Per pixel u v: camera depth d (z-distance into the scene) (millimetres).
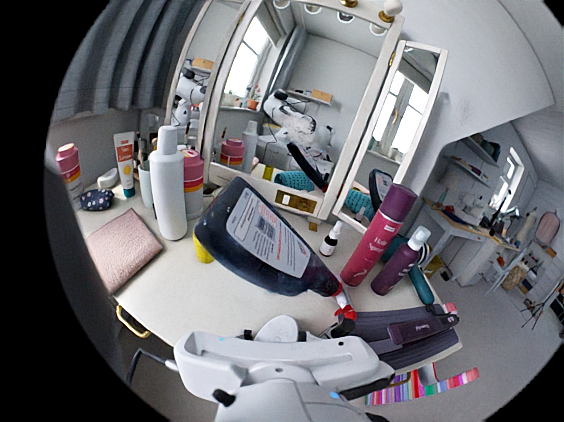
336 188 419
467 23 259
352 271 292
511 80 324
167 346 256
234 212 136
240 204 151
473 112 399
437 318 187
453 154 1426
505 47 260
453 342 176
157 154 163
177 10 145
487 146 1202
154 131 375
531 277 1121
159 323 88
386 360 154
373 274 358
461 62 334
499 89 352
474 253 1324
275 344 115
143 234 170
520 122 1058
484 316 888
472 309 1012
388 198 250
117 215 160
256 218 163
